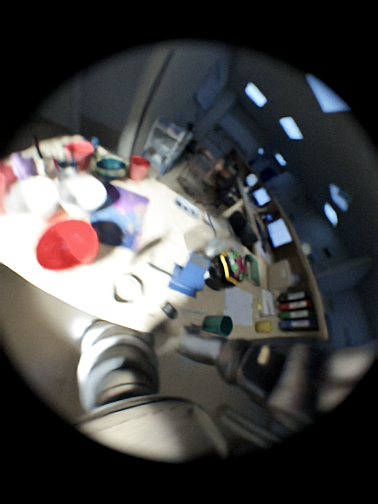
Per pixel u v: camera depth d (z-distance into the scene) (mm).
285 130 1738
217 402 795
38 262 125
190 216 583
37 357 280
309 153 1586
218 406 770
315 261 2856
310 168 2009
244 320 532
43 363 287
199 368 930
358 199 909
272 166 5842
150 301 319
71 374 367
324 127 719
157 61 373
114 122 966
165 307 328
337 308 2091
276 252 1431
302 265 1035
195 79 834
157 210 476
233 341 123
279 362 75
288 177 3968
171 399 121
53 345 388
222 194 1935
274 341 2032
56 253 187
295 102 782
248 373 75
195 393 760
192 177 2563
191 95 1171
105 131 1060
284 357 75
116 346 359
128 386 183
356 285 1708
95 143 292
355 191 900
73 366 405
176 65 464
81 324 578
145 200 455
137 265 339
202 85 1062
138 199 435
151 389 213
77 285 215
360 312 1432
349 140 502
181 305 373
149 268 360
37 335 344
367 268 1106
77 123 858
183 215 565
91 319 639
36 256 126
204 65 634
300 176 3078
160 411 86
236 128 3020
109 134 1106
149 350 445
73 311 579
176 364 840
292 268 1132
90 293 229
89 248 246
